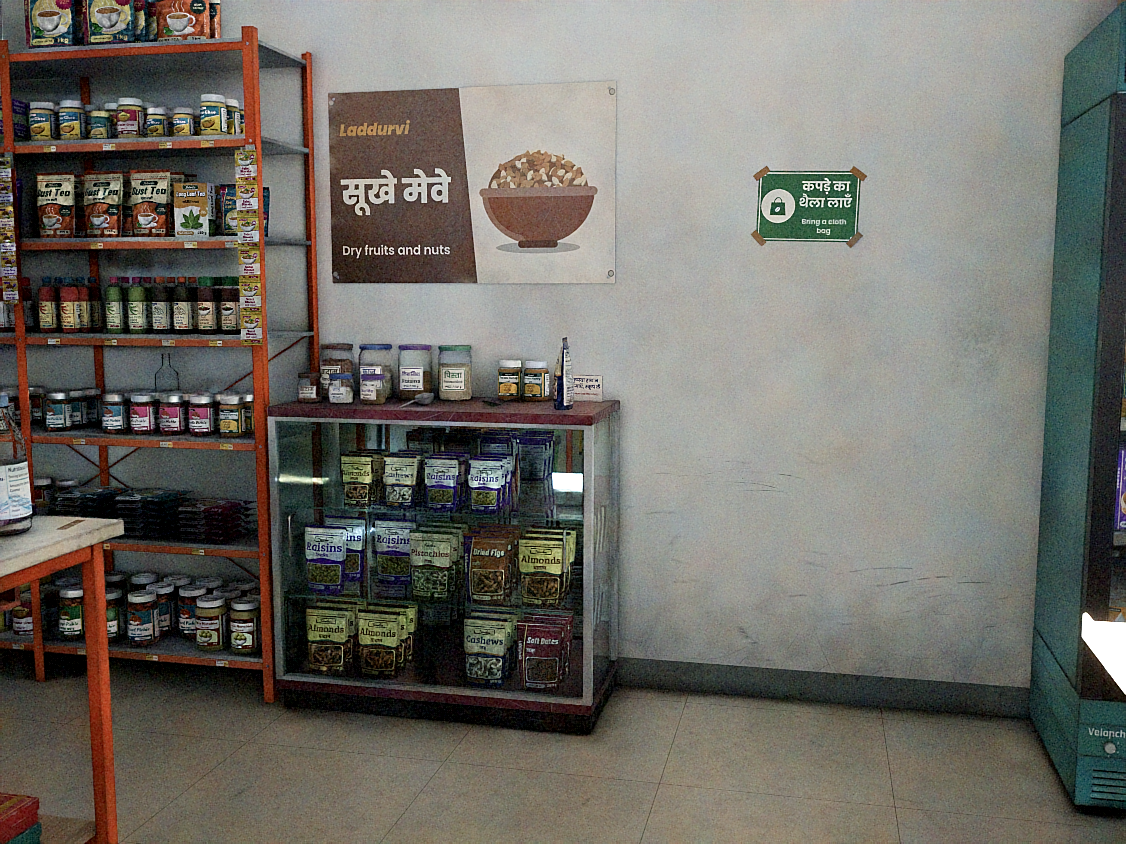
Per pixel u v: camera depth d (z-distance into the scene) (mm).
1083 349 2787
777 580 3518
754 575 3532
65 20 3440
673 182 3443
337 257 3715
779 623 3532
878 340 3361
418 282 3662
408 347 3527
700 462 3528
